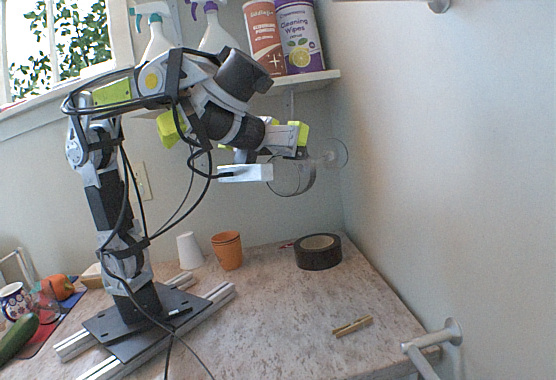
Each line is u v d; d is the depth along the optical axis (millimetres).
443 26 262
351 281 608
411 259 474
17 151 760
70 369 430
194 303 557
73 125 403
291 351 439
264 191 858
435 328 411
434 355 374
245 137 402
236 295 634
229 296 614
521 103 192
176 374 416
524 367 215
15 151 759
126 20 691
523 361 217
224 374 408
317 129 826
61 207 819
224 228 876
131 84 365
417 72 342
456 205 323
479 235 286
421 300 453
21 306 575
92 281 740
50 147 771
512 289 238
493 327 269
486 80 227
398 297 556
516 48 179
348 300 545
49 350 484
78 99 385
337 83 687
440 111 316
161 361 449
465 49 241
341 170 828
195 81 329
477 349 300
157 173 821
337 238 719
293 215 882
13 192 790
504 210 240
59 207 818
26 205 806
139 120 780
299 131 394
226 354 453
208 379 401
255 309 571
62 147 775
